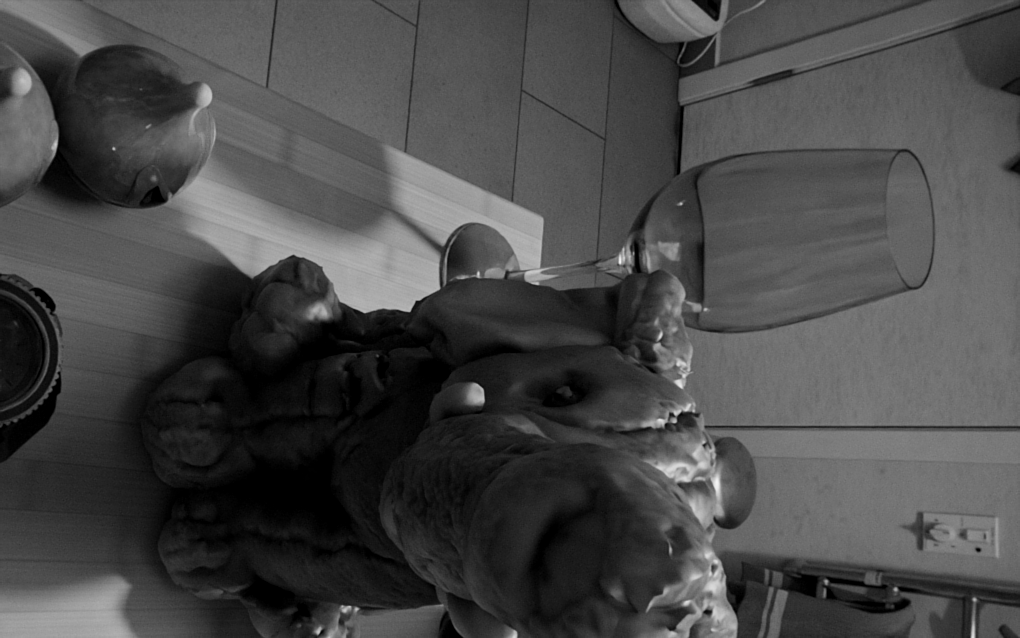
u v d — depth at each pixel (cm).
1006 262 173.7
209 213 40.9
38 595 35.0
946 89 186.4
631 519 16.4
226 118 41.8
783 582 185.2
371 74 158.0
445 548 21.3
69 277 36.4
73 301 36.4
